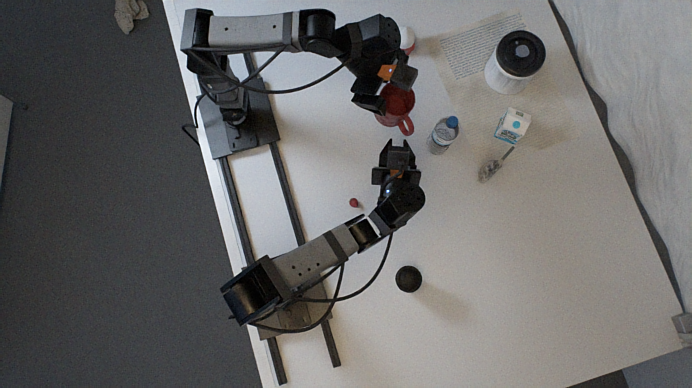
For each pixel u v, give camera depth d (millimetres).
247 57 1437
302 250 924
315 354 1286
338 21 1478
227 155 1371
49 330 2075
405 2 1490
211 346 2060
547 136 1403
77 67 2315
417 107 1422
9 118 2153
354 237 986
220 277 2117
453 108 1421
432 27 1473
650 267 1328
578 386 2024
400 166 965
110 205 2182
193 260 2132
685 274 1281
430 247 1341
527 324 1299
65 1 2385
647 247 1339
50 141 2243
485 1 1489
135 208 2179
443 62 1450
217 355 2053
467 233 1348
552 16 1479
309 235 1348
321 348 1289
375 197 1369
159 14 2369
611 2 1249
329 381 1272
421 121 1413
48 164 2221
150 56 2326
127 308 2093
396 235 1348
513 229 1350
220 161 1370
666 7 1078
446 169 1385
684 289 1297
